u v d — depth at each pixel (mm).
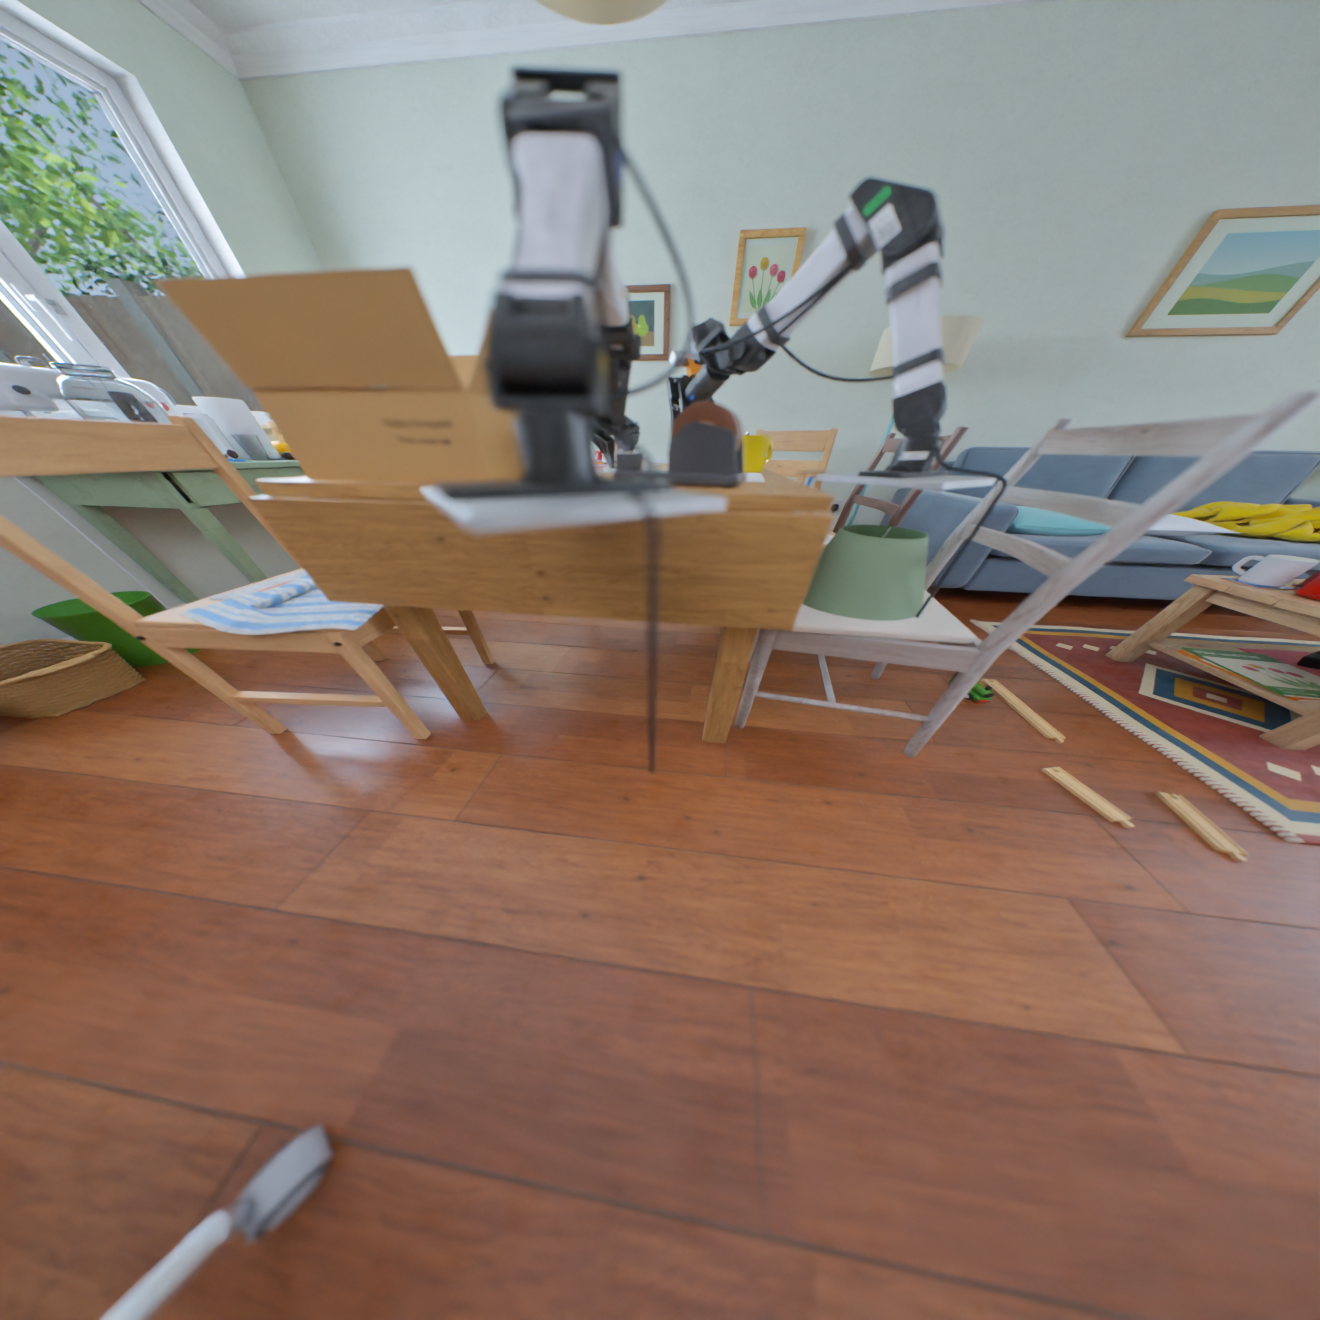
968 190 1339
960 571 1557
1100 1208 348
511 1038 443
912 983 494
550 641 1351
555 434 265
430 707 1001
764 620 539
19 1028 444
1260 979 503
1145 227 1349
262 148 1446
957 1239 333
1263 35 1084
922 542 644
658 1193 352
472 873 613
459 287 1696
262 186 1460
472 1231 333
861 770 824
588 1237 332
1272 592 950
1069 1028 457
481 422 452
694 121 1305
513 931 541
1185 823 715
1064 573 514
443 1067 421
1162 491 434
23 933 530
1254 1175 365
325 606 694
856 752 873
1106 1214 345
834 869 628
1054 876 622
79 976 488
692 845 662
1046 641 1397
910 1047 441
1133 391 1670
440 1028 450
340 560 556
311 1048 433
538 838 670
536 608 577
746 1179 360
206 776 784
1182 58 1122
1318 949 535
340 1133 380
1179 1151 377
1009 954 524
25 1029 444
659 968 504
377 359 401
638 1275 317
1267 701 1073
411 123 1383
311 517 507
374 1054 430
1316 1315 306
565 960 511
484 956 514
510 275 247
